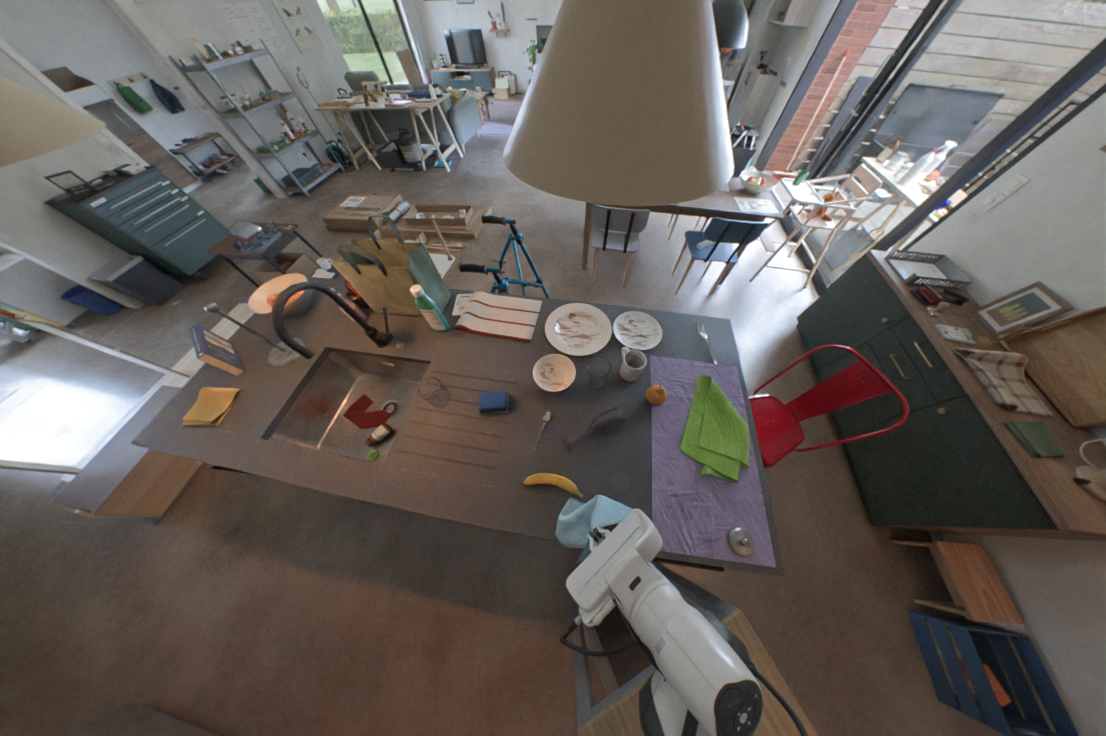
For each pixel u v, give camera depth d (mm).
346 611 1248
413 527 1451
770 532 676
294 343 684
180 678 1100
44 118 332
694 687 258
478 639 1199
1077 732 835
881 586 1271
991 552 1151
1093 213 974
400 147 3710
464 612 1254
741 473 757
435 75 5869
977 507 984
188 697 1069
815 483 1547
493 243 2844
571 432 831
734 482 740
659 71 167
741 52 4415
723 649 277
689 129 187
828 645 1161
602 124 183
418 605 1266
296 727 1033
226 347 967
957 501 1045
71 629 1176
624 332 1031
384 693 1096
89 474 1309
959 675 998
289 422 911
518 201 3324
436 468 774
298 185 3386
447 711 1069
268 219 3256
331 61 3819
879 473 1368
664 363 960
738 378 925
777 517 1456
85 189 1892
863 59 2732
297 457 788
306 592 1285
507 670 1142
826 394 1199
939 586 1260
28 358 2103
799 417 1323
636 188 199
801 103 3147
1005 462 927
